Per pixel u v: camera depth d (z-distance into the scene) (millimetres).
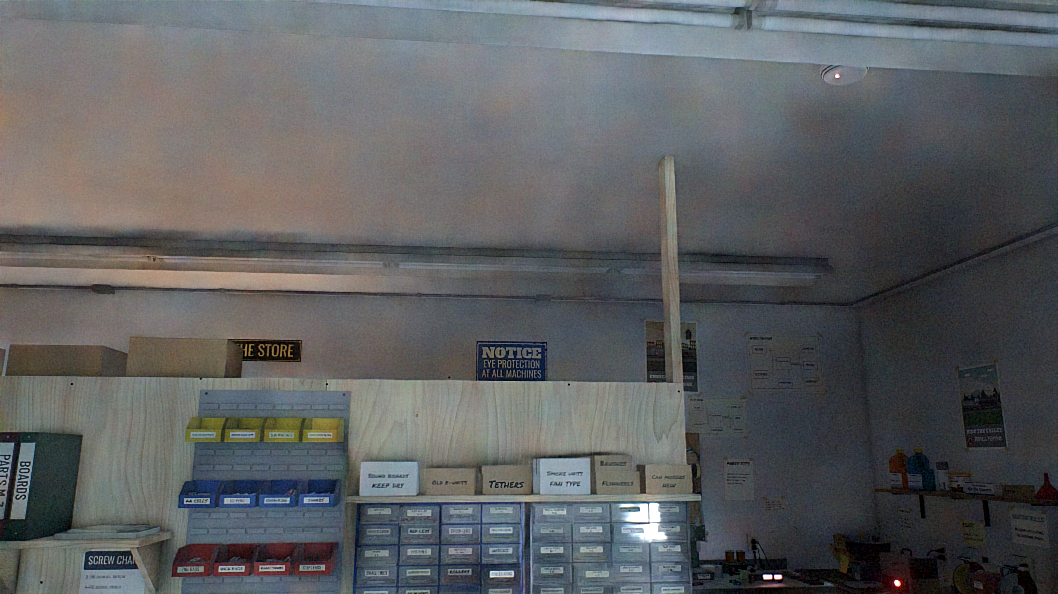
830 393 5523
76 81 2286
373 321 5278
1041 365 3901
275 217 3573
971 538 4393
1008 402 4127
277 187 3178
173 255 3815
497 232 3811
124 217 3573
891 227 3730
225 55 2139
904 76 2257
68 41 2067
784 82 2293
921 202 3366
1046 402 3862
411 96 2381
